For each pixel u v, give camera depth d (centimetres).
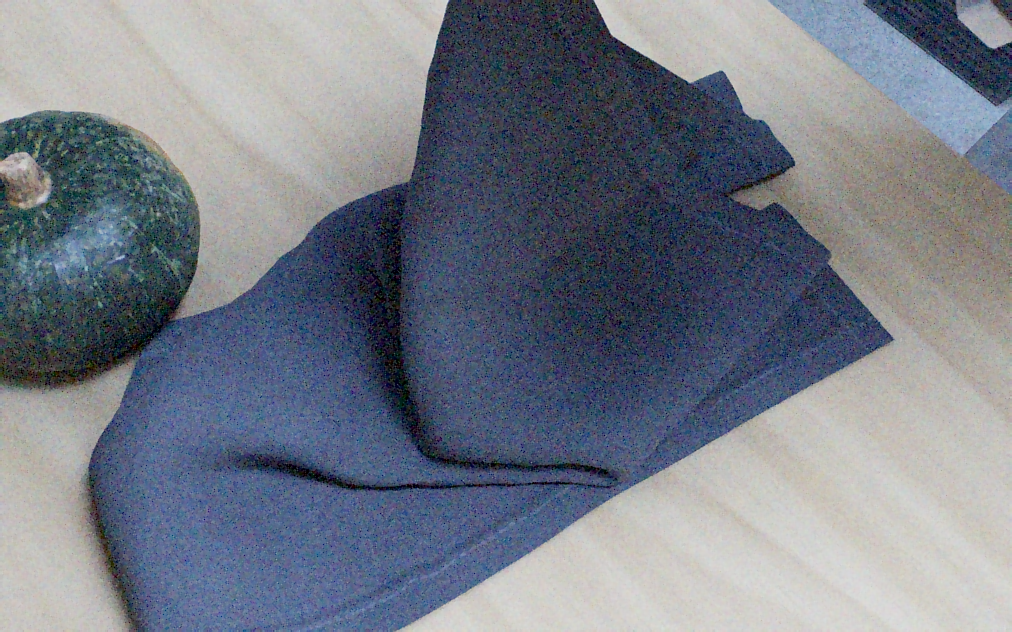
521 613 37.3
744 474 39.5
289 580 37.0
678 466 39.6
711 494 39.2
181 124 45.8
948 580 37.9
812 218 44.2
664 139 40.1
